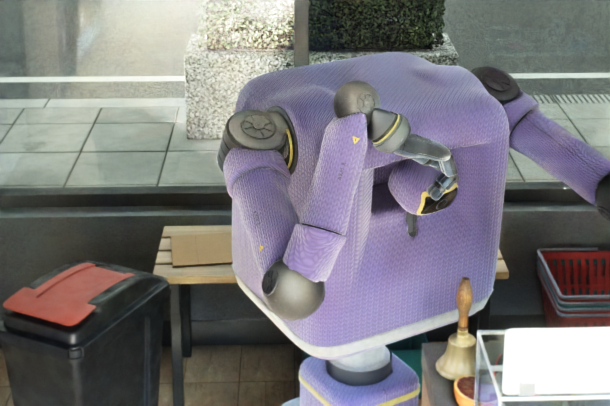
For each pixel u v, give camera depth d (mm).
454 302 2060
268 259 1680
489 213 2041
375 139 1710
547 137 2071
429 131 1914
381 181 2053
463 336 1811
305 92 1955
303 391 2231
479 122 1969
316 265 1636
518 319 3638
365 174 1874
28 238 3495
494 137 1991
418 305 2011
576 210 3553
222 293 3574
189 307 3500
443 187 1760
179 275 3155
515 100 2109
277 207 1753
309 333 1938
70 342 2769
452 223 2030
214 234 3401
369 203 1921
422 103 1955
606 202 1994
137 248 3520
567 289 3524
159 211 3526
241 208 1799
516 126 2098
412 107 1938
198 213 3513
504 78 2147
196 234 3400
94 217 3487
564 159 2045
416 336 3486
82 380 2803
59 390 2826
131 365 3032
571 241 3580
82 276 2999
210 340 3609
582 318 3231
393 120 1705
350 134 1668
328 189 1649
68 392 2814
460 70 2100
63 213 3507
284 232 1712
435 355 1872
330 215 1641
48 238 3498
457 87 2033
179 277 3149
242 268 2116
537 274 3501
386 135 1697
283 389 3377
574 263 3515
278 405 3296
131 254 3525
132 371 3042
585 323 3527
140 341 3053
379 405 2140
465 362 1803
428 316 2037
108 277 3003
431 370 1828
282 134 1888
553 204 3596
